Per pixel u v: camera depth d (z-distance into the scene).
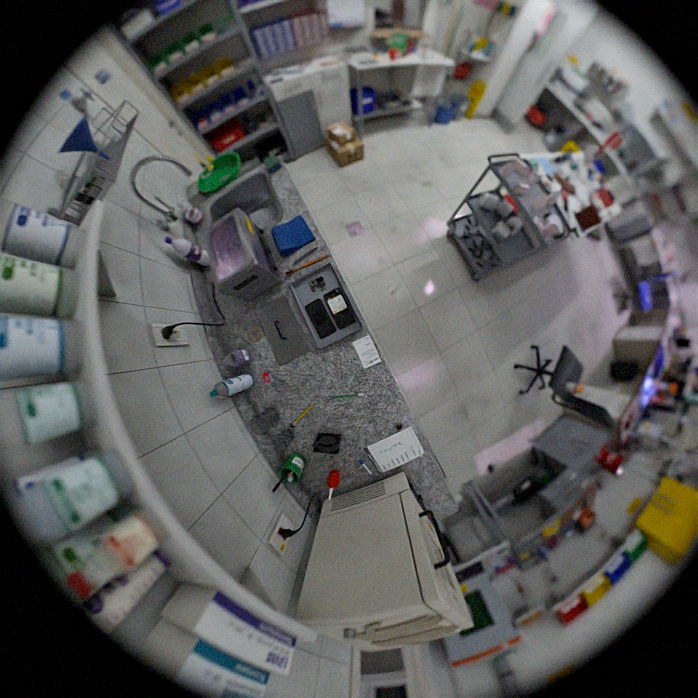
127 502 0.103
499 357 1.519
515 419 1.493
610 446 0.849
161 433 0.266
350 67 0.938
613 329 1.521
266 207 0.822
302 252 0.644
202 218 0.655
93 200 0.145
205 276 0.643
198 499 0.255
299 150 1.496
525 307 1.536
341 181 1.590
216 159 0.655
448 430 1.496
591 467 0.788
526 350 1.520
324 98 1.029
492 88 1.106
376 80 1.142
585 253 1.563
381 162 1.600
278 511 0.438
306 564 0.355
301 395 0.624
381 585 0.216
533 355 1.517
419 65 0.812
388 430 0.619
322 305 0.630
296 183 1.593
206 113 0.745
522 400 1.500
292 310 0.636
